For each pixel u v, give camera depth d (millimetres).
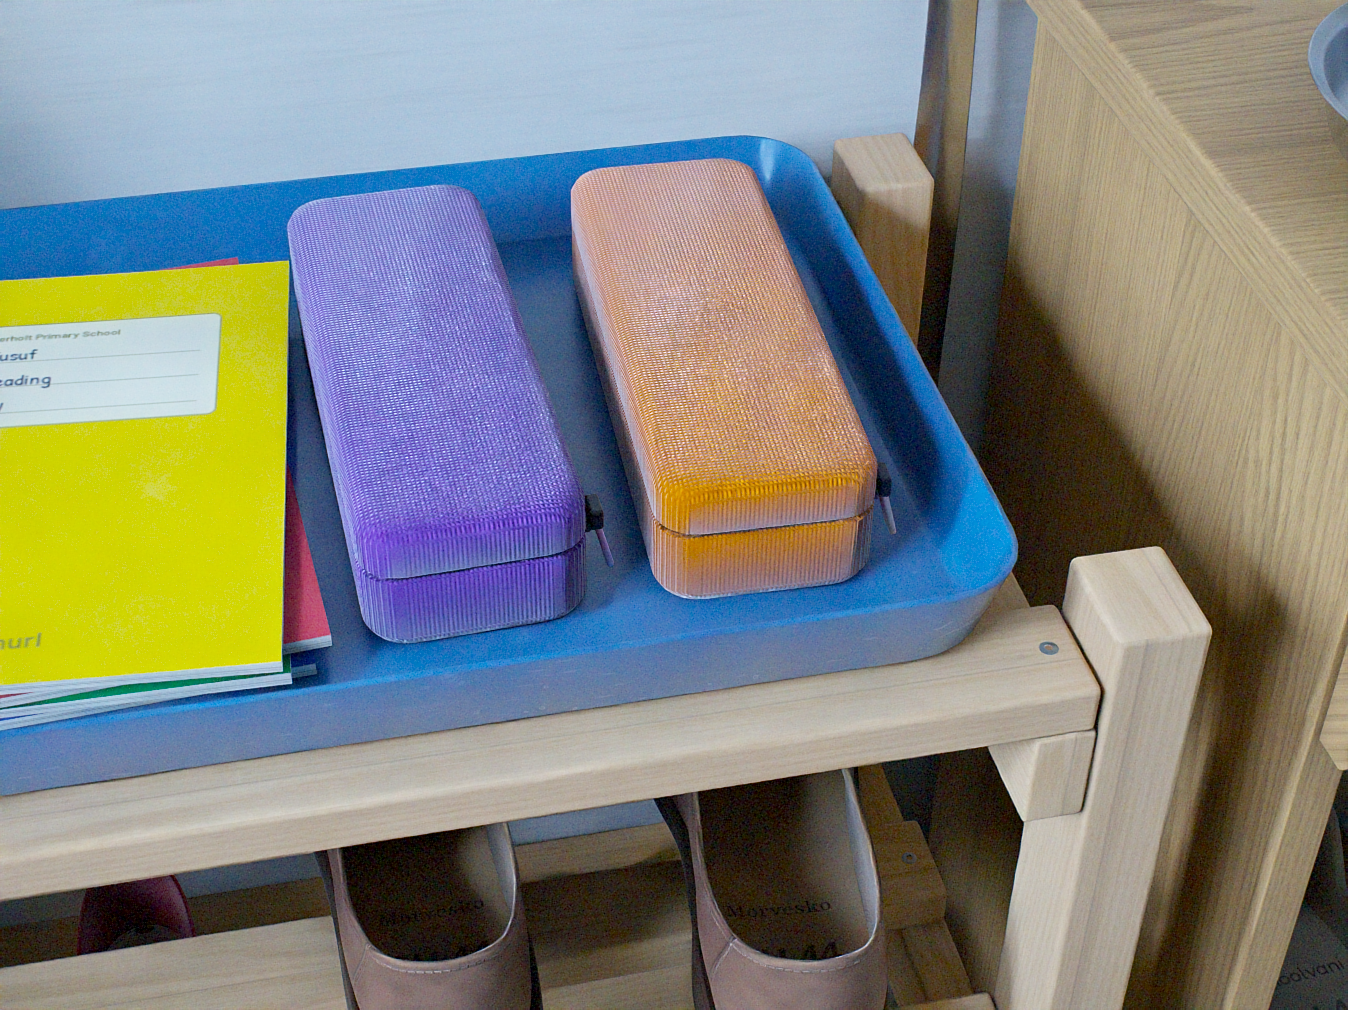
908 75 922
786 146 872
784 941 819
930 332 990
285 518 704
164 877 1038
